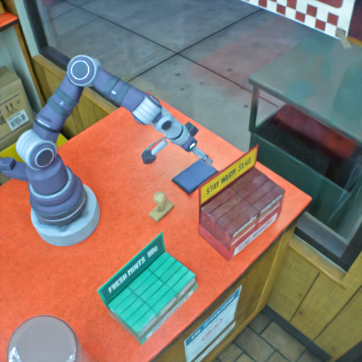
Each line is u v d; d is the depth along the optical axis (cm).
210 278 84.2
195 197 98.7
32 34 195.7
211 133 113.3
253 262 86.8
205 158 87.9
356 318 115.4
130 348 74.9
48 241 90.7
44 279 85.7
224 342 143.1
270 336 161.5
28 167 79.8
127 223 94.7
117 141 113.2
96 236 92.7
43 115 73.3
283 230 91.7
